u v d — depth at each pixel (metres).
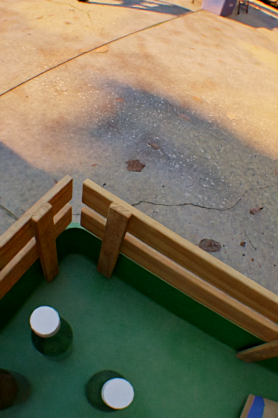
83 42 1.641
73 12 1.960
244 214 1.060
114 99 1.318
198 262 0.374
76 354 0.466
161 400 0.446
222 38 2.254
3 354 0.435
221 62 1.889
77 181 0.984
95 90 1.334
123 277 0.556
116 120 1.225
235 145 1.308
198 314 0.503
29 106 1.170
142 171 1.076
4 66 1.329
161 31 2.019
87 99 1.277
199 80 1.626
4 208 0.859
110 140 1.141
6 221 0.835
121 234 0.406
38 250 0.410
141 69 1.555
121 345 0.493
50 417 0.391
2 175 0.931
